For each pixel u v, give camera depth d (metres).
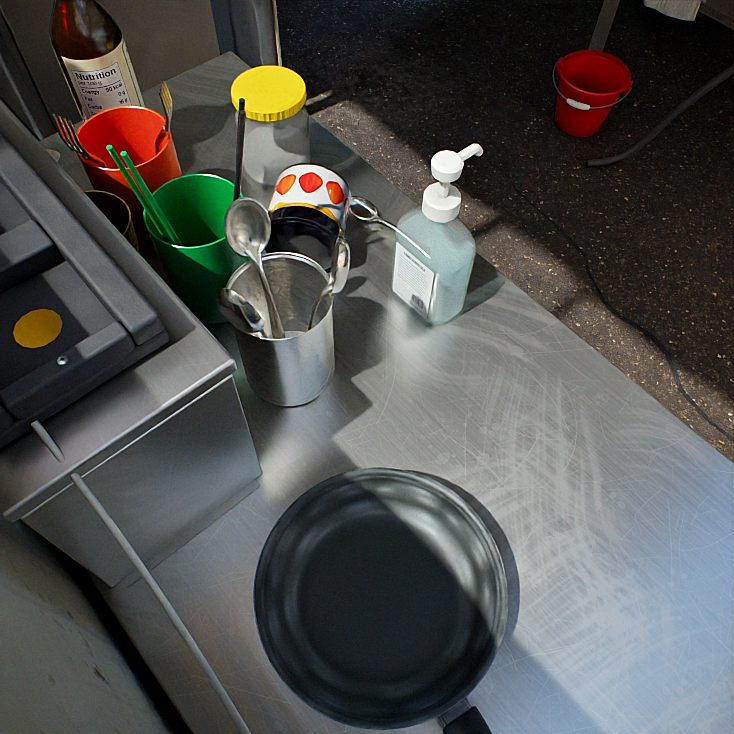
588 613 0.573
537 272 1.853
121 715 0.425
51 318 0.457
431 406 0.672
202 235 0.725
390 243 0.781
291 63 2.301
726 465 0.646
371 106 2.196
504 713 0.532
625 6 2.524
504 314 0.732
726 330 1.767
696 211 1.987
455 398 0.677
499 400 0.677
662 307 1.801
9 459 0.420
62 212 0.481
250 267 0.606
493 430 0.660
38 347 0.446
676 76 2.314
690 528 0.613
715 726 0.531
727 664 0.554
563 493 0.628
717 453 0.653
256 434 0.651
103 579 0.550
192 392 0.452
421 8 2.485
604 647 0.559
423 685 0.532
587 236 1.926
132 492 0.487
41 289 0.470
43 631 0.393
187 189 0.668
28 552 0.497
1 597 0.364
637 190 2.026
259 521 0.607
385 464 0.639
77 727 0.333
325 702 0.504
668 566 0.595
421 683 0.534
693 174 2.067
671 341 1.745
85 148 0.699
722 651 0.559
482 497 0.624
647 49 2.389
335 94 2.222
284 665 0.514
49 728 0.298
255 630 0.559
